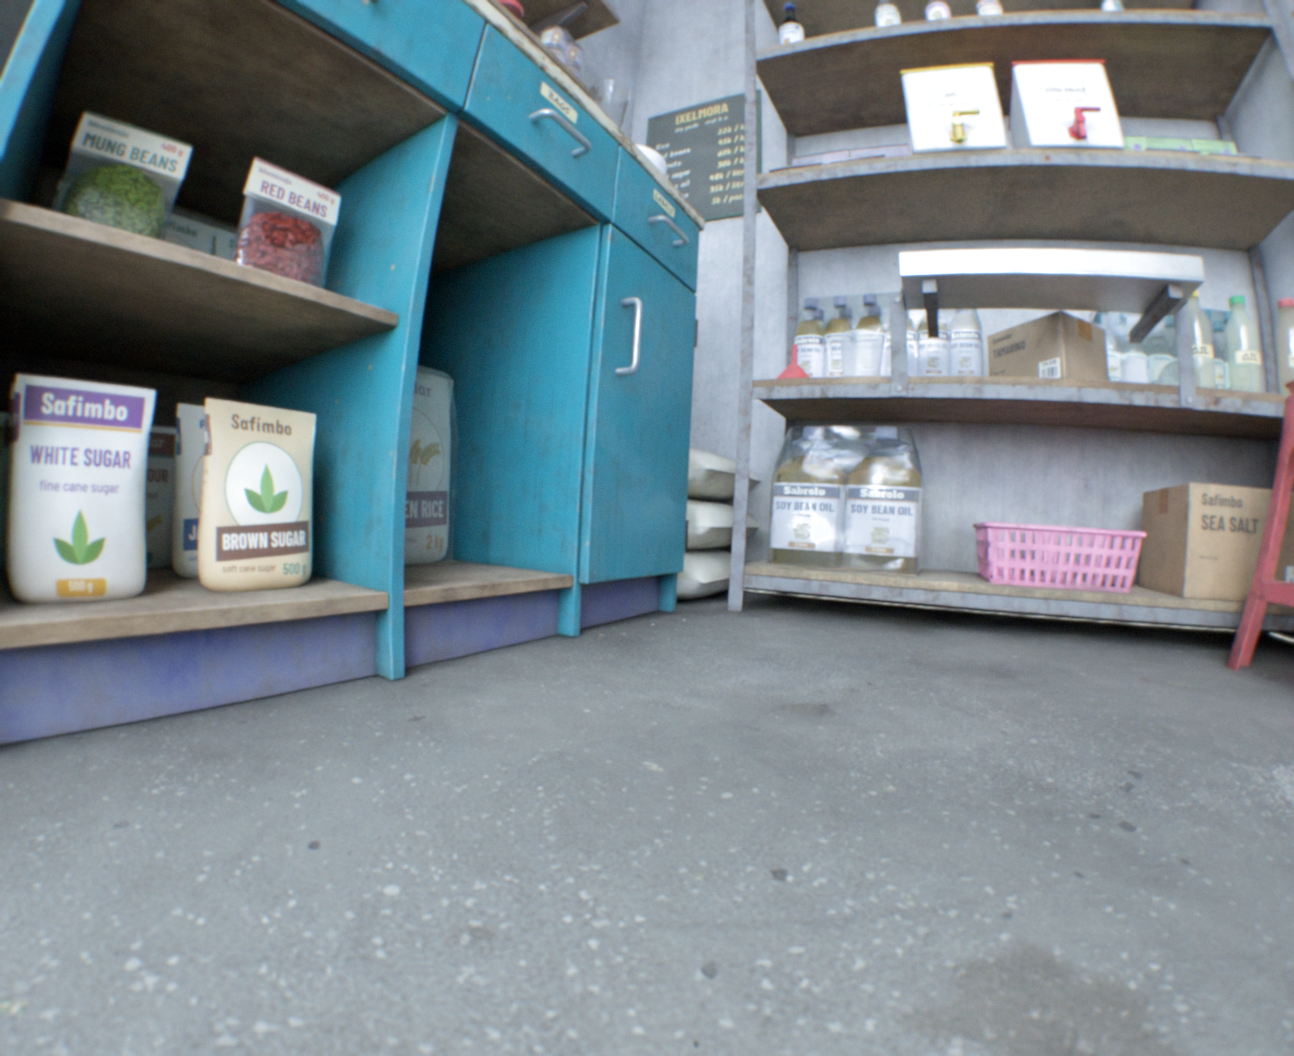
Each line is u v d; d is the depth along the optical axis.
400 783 0.335
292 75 0.406
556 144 0.674
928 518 1.364
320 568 0.618
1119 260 0.681
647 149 0.940
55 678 0.270
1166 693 0.552
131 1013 0.107
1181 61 0.759
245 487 0.459
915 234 1.297
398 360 0.541
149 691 0.341
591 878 0.259
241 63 0.367
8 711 0.234
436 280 1.000
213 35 0.318
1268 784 0.283
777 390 1.139
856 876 0.263
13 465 0.268
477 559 0.937
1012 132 1.026
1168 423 0.976
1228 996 0.124
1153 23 0.695
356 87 0.449
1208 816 0.263
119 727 0.313
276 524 0.486
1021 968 0.176
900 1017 0.161
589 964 0.195
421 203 0.535
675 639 0.879
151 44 0.300
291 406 0.662
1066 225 1.082
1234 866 0.204
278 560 0.491
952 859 0.271
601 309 0.824
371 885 0.224
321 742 0.376
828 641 0.906
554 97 0.652
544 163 0.659
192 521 0.497
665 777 0.388
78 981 0.108
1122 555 0.875
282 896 0.199
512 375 0.898
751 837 0.307
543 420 0.866
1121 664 0.717
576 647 0.785
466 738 0.428
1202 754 0.362
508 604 0.754
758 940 0.215
